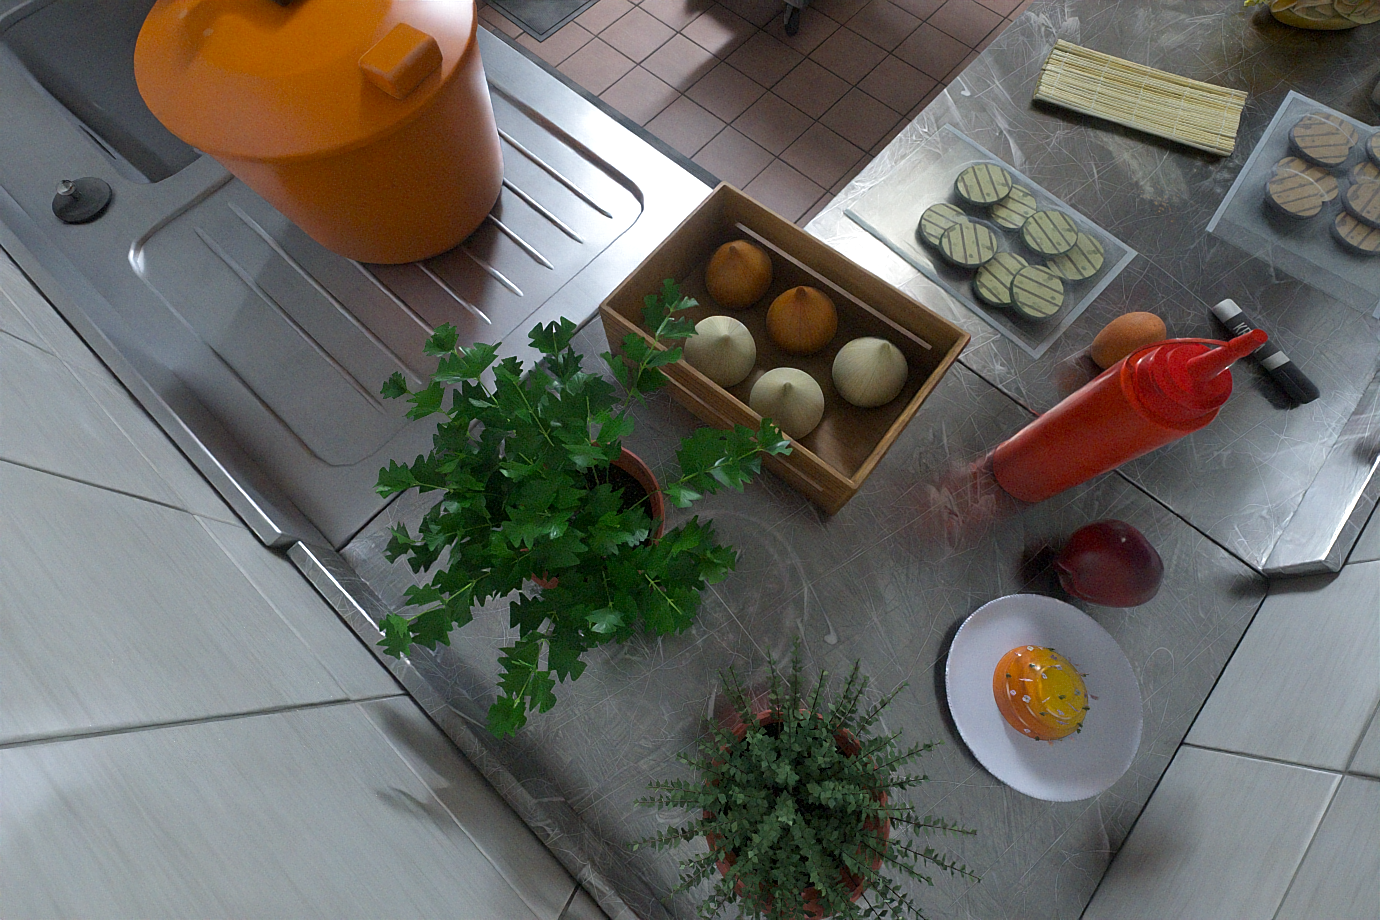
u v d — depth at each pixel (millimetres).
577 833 462
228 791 260
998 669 525
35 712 221
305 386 640
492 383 631
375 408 630
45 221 704
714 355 566
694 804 382
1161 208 700
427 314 669
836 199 708
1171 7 810
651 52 2007
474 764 459
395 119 497
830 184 1820
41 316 538
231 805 255
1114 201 704
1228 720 495
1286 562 539
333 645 451
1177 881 432
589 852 450
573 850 440
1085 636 537
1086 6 812
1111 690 523
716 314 647
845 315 636
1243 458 599
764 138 1883
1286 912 359
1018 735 512
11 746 206
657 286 618
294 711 345
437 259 693
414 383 641
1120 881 472
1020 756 507
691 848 491
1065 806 499
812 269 613
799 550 571
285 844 260
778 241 614
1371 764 378
